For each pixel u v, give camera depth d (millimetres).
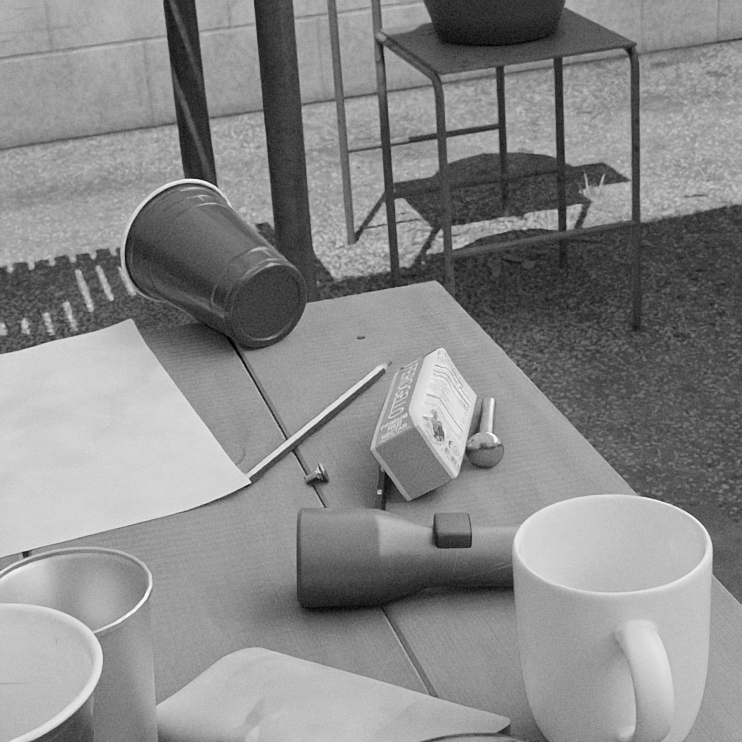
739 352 2829
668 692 633
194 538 906
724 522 2316
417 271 3275
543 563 721
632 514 722
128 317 3173
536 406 1023
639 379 2762
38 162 4143
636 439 2569
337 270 3318
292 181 2302
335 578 808
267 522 916
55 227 3682
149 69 4288
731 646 777
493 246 2799
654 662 635
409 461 909
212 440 1010
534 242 2817
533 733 729
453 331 1138
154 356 1133
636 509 720
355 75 4450
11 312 3240
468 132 3423
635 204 2844
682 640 668
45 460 1004
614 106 4223
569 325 2986
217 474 967
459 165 3876
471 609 822
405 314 1171
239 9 4294
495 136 4063
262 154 4068
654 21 4635
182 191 1177
